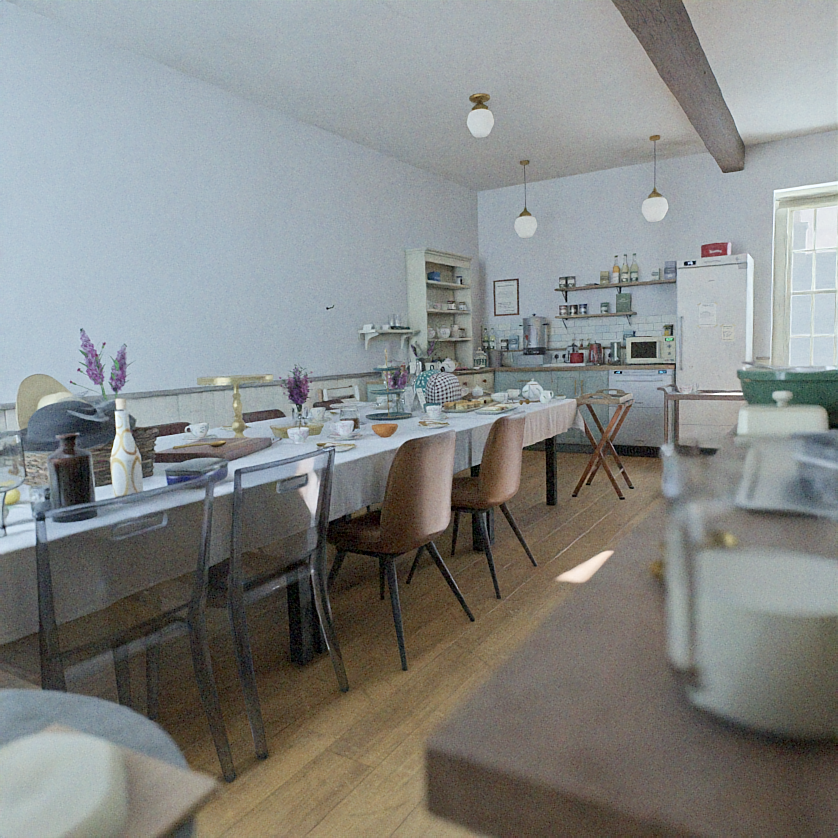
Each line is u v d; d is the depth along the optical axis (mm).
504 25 3730
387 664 2405
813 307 6264
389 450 2630
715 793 288
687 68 3864
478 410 3871
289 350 5096
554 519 4298
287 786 1749
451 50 4021
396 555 2502
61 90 3540
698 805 281
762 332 6357
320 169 5354
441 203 7036
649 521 721
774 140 6123
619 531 3975
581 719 348
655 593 516
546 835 301
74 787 497
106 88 3759
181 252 4223
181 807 508
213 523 1883
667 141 6035
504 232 7622
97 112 3717
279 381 4906
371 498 2548
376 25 3677
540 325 7159
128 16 3484
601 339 7164
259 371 4831
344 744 1926
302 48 3923
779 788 289
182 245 4228
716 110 4669
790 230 6328
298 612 2397
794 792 286
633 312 6816
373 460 2550
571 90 4729
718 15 3704
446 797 328
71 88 3587
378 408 4266
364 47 3939
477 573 3332
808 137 5992
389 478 2346
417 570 3409
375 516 2761
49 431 1917
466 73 4368
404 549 2443
